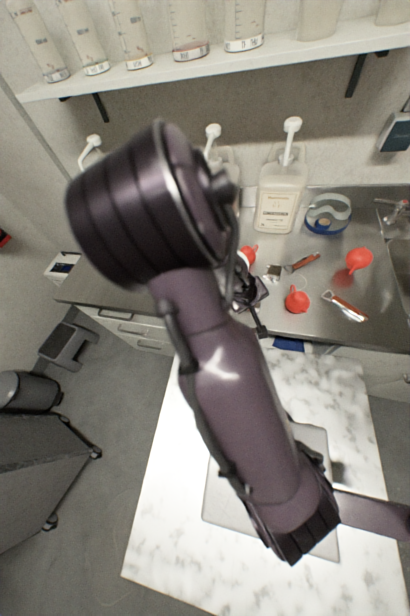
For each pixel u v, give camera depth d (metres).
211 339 0.114
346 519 0.296
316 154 0.717
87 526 1.127
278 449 0.131
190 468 0.492
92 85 0.528
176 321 0.113
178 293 0.104
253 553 0.408
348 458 0.460
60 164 0.960
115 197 0.079
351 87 0.559
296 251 0.756
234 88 0.619
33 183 1.108
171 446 0.520
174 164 0.074
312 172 0.768
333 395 0.527
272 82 0.591
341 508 0.303
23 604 1.012
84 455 1.172
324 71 0.552
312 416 0.510
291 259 0.741
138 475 1.211
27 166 1.023
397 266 0.818
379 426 1.167
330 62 0.537
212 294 0.112
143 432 1.323
